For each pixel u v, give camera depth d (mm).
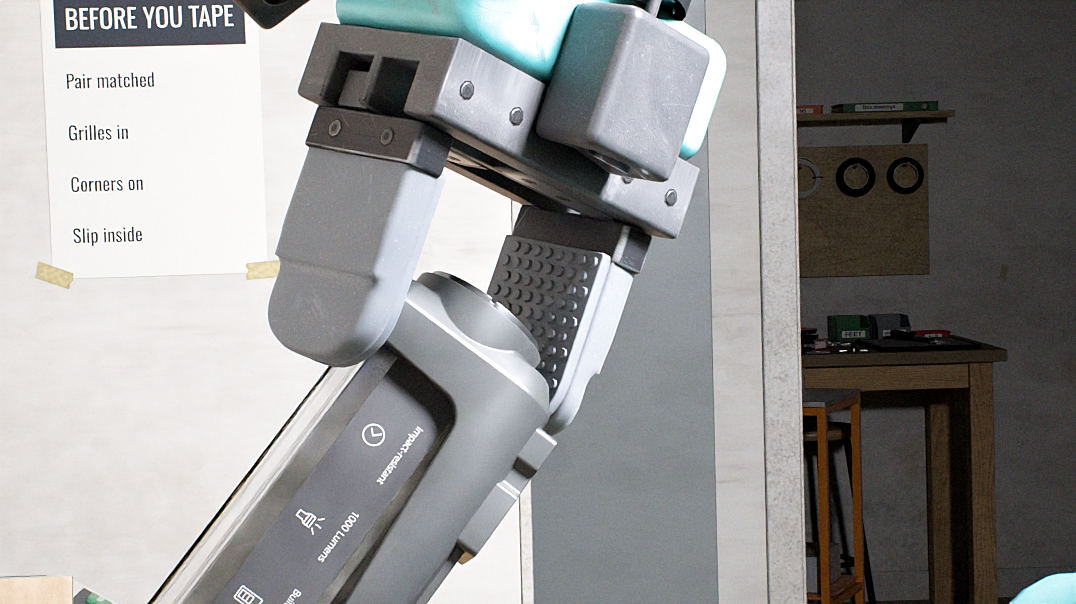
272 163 2426
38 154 2413
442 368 596
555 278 642
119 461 2432
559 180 609
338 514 590
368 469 593
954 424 7953
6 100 2409
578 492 3816
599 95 585
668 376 3814
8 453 2426
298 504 589
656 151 598
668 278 3806
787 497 3873
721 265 3863
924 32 7883
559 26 598
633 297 3805
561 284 639
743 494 3883
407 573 588
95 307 2423
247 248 2427
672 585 3831
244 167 2423
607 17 591
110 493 2434
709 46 638
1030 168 7924
